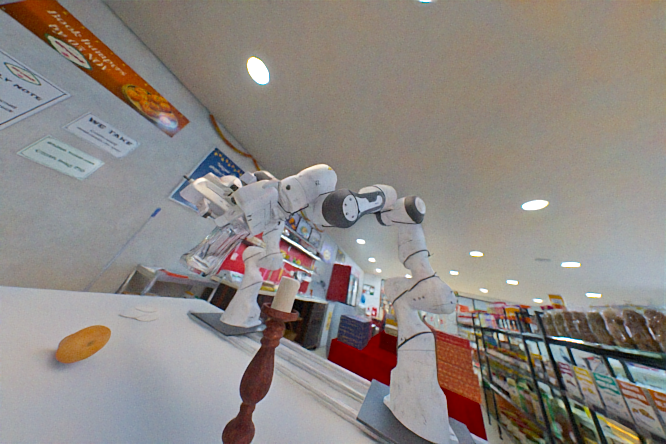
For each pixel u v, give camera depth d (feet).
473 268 13.914
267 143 7.004
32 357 1.085
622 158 4.184
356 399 1.631
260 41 3.973
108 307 2.073
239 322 2.500
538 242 8.278
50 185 3.479
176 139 5.370
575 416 5.302
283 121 5.820
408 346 1.610
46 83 3.420
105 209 4.119
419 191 7.212
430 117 4.489
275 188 1.046
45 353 1.144
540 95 3.551
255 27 3.768
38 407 0.823
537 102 3.662
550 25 2.769
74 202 3.733
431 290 1.688
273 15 3.519
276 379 1.605
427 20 3.053
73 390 0.953
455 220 8.441
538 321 4.778
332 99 4.732
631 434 7.433
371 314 26.070
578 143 4.143
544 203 6.039
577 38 2.813
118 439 0.789
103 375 1.105
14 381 0.910
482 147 4.841
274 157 7.707
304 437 1.079
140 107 4.628
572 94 3.414
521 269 11.628
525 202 6.239
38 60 3.350
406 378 1.502
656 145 3.789
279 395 1.398
